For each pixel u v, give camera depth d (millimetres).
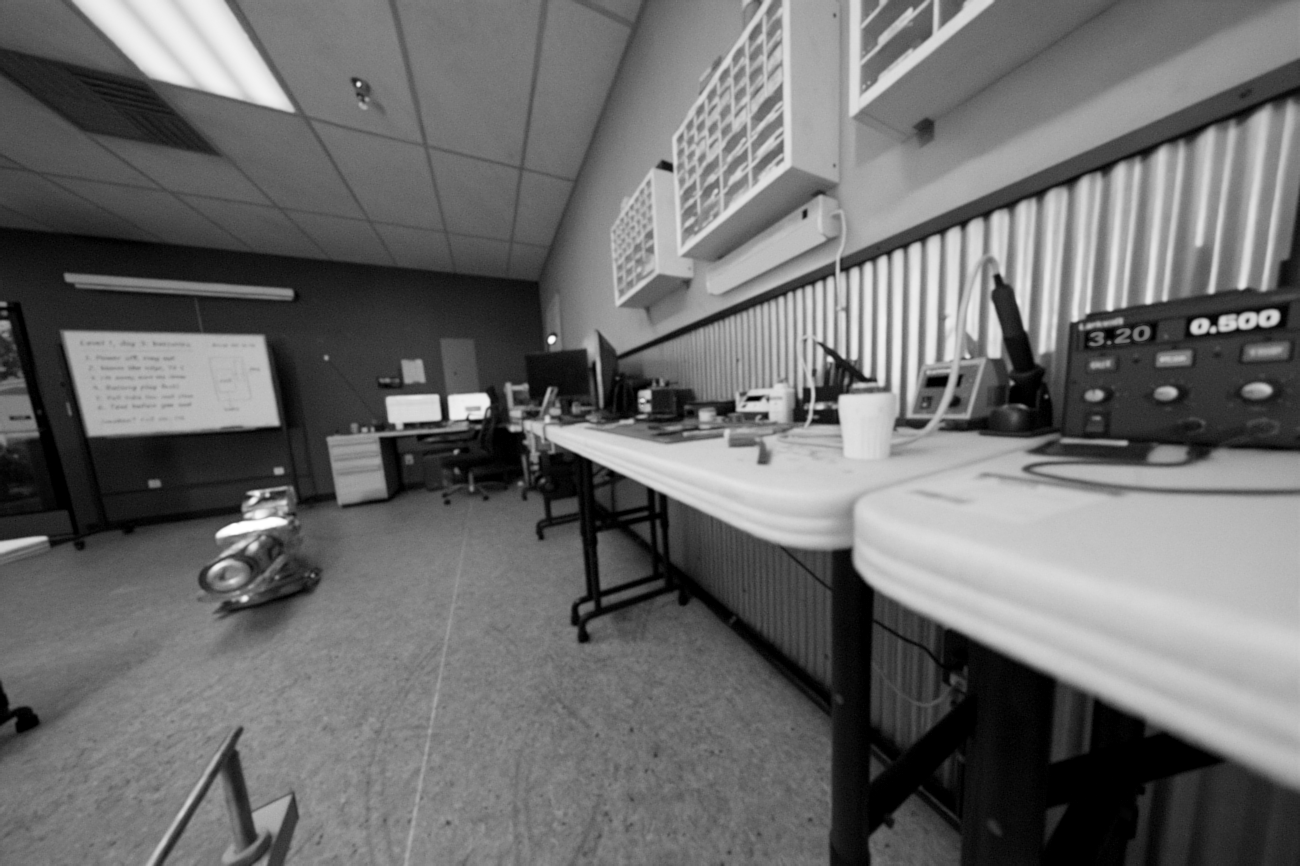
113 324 3160
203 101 1869
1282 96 363
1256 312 287
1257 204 382
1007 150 567
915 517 188
